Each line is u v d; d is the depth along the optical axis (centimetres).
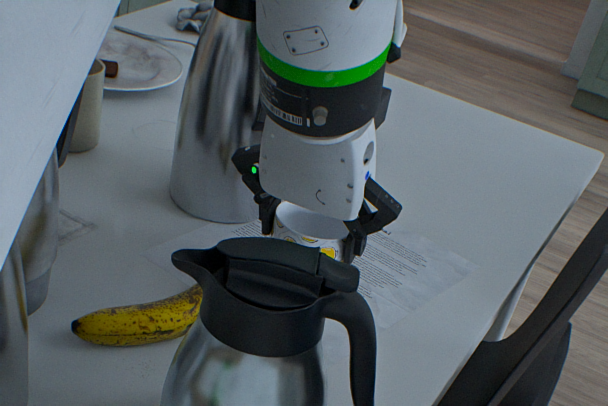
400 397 80.7
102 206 97.4
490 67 402.4
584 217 296.8
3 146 19.1
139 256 91.0
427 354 86.7
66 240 90.7
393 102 137.3
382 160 119.9
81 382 74.5
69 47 19.6
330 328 87.1
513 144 132.7
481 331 91.6
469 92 371.6
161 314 78.1
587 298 254.9
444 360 86.4
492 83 385.8
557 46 447.7
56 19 18.7
